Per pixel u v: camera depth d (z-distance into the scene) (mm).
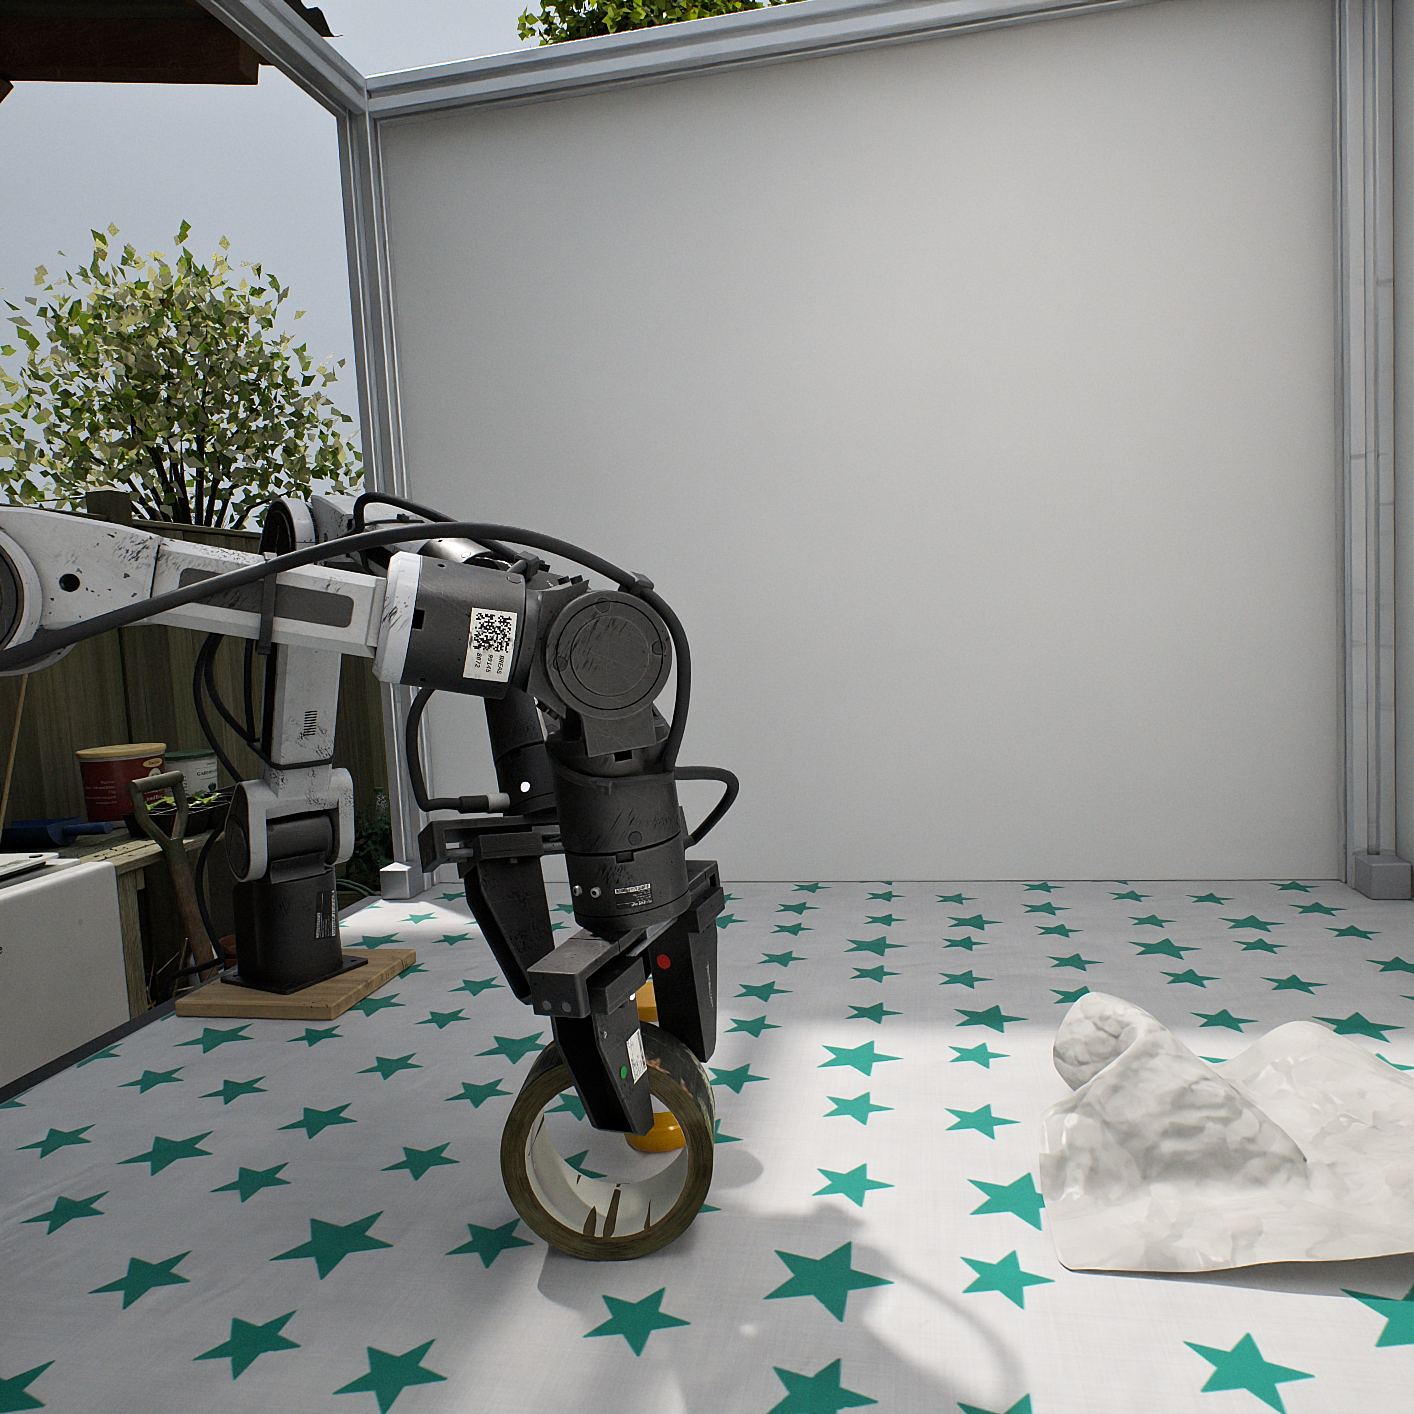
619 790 483
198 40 1491
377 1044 809
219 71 1492
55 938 1560
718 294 1192
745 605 1216
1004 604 1159
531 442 1250
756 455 1199
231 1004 881
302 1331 477
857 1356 442
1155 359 1107
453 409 1266
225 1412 429
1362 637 1055
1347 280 1032
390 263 1254
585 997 454
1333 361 1074
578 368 1231
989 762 1177
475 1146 640
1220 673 1121
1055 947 948
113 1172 632
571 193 1215
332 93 1166
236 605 434
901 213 1145
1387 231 1020
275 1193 598
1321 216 1065
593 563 458
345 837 940
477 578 466
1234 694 1120
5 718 2386
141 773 2405
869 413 1170
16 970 1490
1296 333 1079
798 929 1045
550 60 1170
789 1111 663
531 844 558
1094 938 968
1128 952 925
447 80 1200
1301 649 1103
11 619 390
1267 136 1069
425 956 1024
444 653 456
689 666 478
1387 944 909
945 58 1123
